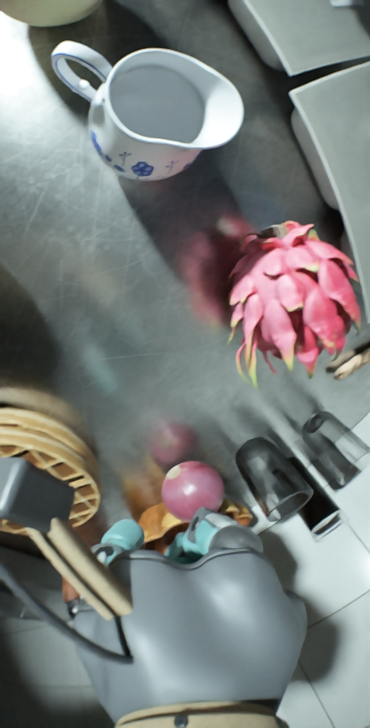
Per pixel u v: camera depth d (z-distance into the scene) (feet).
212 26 0.290
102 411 0.750
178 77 0.285
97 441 0.804
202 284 0.649
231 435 1.010
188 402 0.842
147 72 0.279
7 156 0.349
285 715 0.563
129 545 0.470
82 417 0.738
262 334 0.545
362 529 1.068
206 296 0.671
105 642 0.173
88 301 0.577
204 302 0.678
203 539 0.345
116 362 0.684
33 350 0.587
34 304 0.533
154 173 0.374
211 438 0.978
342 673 0.612
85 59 0.182
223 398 0.885
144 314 0.642
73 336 0.607
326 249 0.432
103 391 0.717
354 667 0.605
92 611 0.254
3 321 0.523
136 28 0.265
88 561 0.199
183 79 0.285
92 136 0.315
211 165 0.494
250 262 0.518
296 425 1.144
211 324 0.720
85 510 0.795
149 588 0.223
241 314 0.553
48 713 0.909
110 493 0.969
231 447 1.054
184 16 0.264
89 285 0.558
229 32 0.304
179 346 0.723
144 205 0.504
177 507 0.809
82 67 0.293
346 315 0.470
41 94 0.301
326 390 1.087
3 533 0.919
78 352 0.633
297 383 0.983
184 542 0.426
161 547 1.242
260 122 0.458
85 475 0.694
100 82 0.325
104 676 0.171
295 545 1.235
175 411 0.844
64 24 0.197
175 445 0.932
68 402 0.696
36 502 0.188
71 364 0.642
